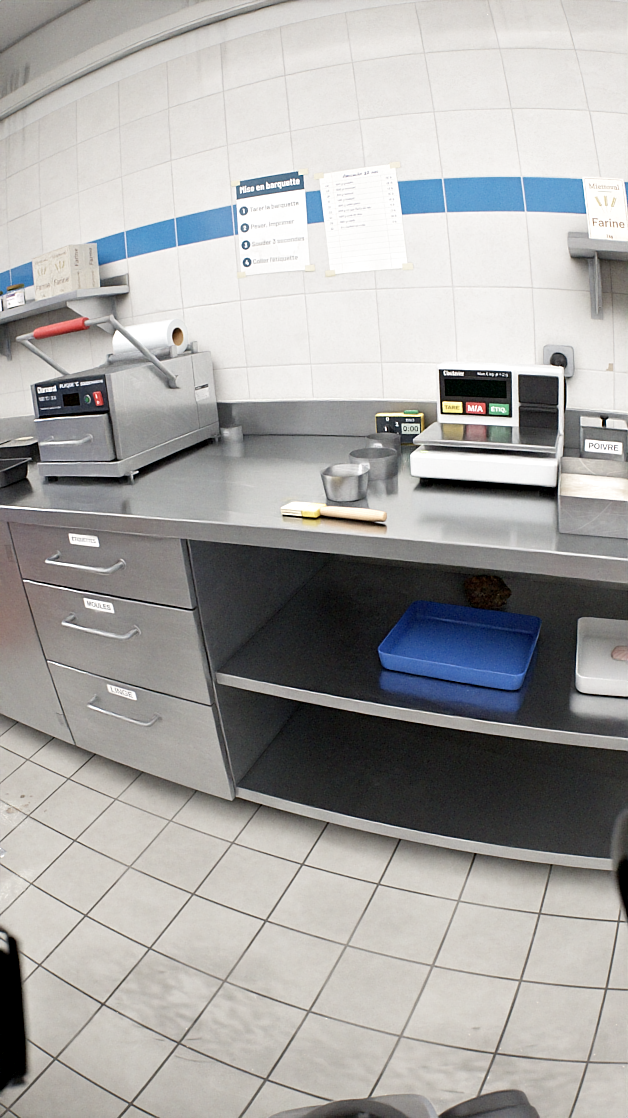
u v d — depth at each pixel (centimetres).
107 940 117.7
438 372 133.0
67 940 116.4
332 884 134.2
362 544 99.2
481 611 139.1
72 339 194.3
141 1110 73.9
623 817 16.0
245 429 179.0
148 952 115.2
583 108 104.6
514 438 115.0
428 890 129.2
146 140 153.0
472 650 130.9
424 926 119.1
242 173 147.6
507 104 112.2
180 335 164.5
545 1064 77.9
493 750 147.9
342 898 129.8
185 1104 76.6
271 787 143.5
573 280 126.6
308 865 140.7
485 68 109.2
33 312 181.1
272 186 146.2
